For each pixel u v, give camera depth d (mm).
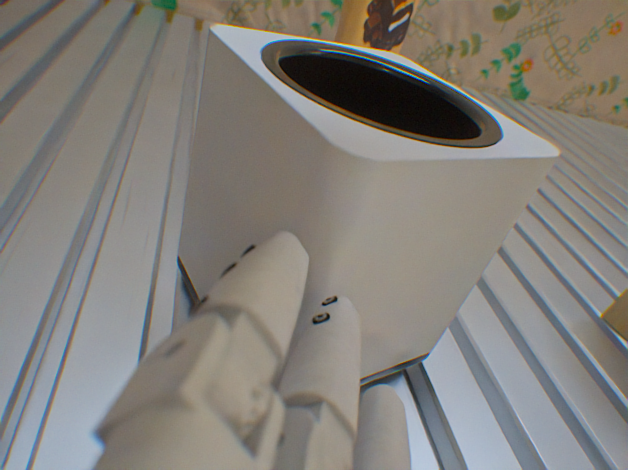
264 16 516
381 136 93
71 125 268
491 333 204
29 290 153
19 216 196
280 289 66
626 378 205
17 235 171
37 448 115
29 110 246
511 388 179
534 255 276
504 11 561
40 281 157
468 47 582
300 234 96
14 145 216
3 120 231
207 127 132
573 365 202
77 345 141
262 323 57
